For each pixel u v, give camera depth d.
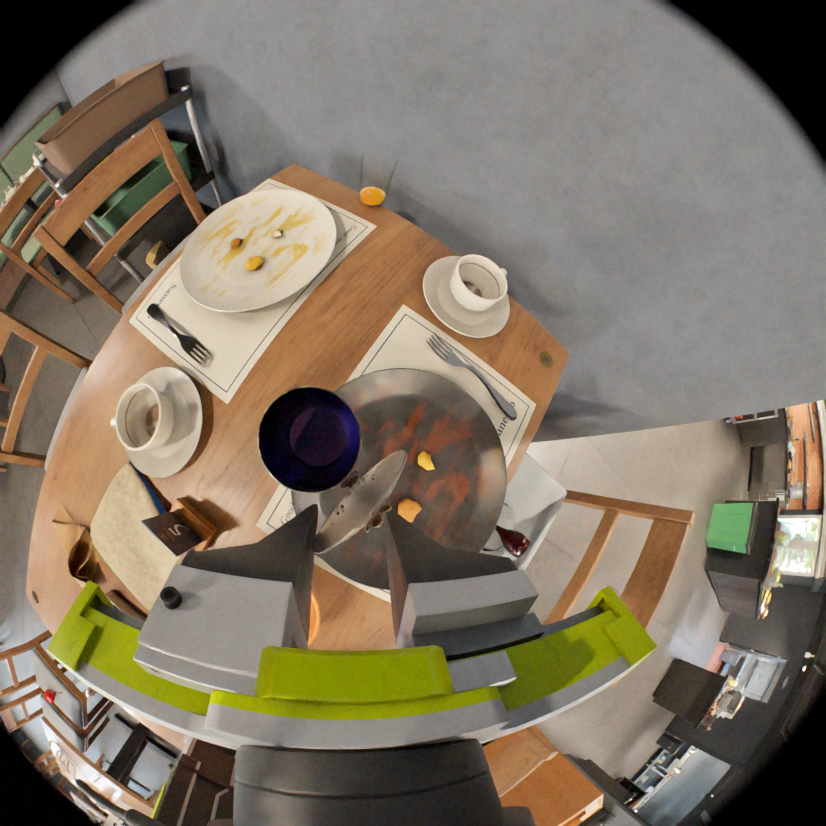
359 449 0.142
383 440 0.360
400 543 0.095
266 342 0.357
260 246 0.359
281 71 0.240
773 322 0.152
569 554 1.272
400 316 0.403
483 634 0.064
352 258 0.398
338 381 0.373
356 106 0.315
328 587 0.339
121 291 0.905
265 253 0.360
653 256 0.284
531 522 0.722
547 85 0.156
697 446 1.769
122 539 0.252
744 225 0.112
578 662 0.051
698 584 1.698
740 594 1.329
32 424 0.669
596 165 0.230
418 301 0.413
